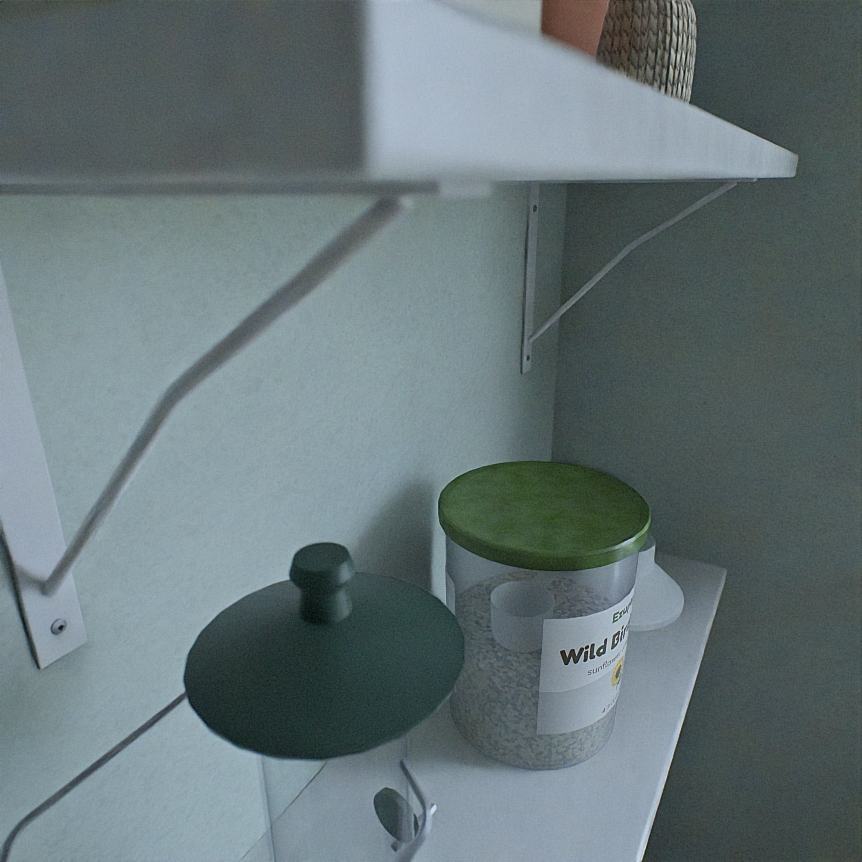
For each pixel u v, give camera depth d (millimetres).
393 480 511
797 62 593
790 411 684
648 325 728
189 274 315
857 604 710
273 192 142
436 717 536
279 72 64
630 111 131
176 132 73
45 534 272
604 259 730
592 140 114
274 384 378
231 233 332
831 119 593
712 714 838
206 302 326
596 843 433
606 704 484
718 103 632
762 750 819
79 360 275
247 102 67
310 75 62
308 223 380
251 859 425
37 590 273
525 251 657
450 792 470
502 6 165
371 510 491
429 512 573
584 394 790
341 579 233
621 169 133
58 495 277
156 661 338
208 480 347
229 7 64
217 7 65
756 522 736
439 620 261
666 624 642
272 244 358
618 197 703
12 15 131
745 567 758
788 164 503
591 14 261
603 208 714
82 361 276
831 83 585
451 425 581
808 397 672
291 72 63
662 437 759
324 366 414
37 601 273
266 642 237
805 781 803
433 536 588
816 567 720
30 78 82
